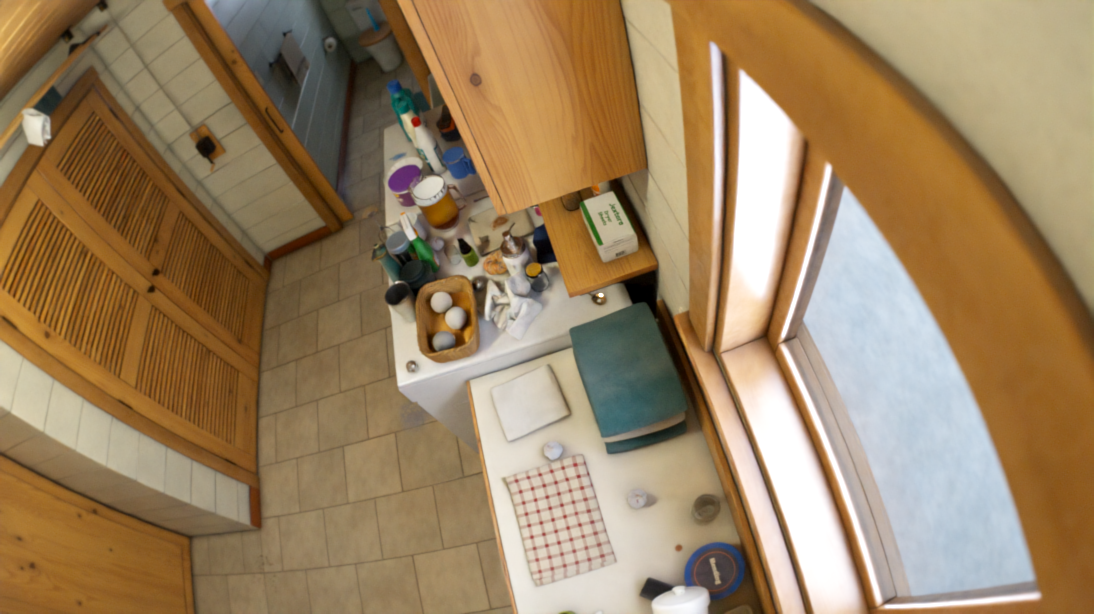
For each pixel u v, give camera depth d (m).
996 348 0.177
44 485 1.524
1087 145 0.095
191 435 2.200
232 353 2.813
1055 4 0.082
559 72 0.820
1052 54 0.096
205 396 2.439
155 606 1.927
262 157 2.893
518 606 1.182
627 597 1.128
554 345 1.537
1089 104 0.087
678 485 1.252
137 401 1.881
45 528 1.420
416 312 1.569
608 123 0.930
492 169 0.967
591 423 1.412
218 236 2.981
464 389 1.641
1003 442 0.174
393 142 2.237
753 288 0.801
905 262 0.256
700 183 0.671
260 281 3.385
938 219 0.209
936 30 0.167
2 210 1.178
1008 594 0.261
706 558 1.076
